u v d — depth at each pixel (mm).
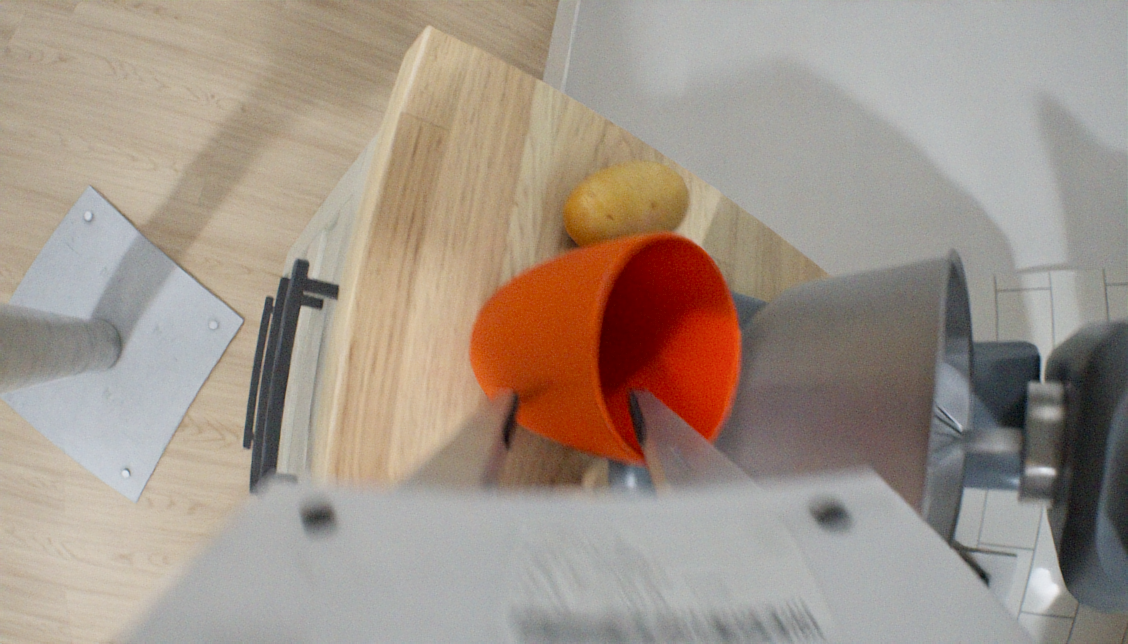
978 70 465
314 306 398
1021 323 404
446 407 250
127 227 746
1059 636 270
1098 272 325
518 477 275
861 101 625
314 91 1011
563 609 53
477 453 134
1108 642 215
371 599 54
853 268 612
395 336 234
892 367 180
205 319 859
